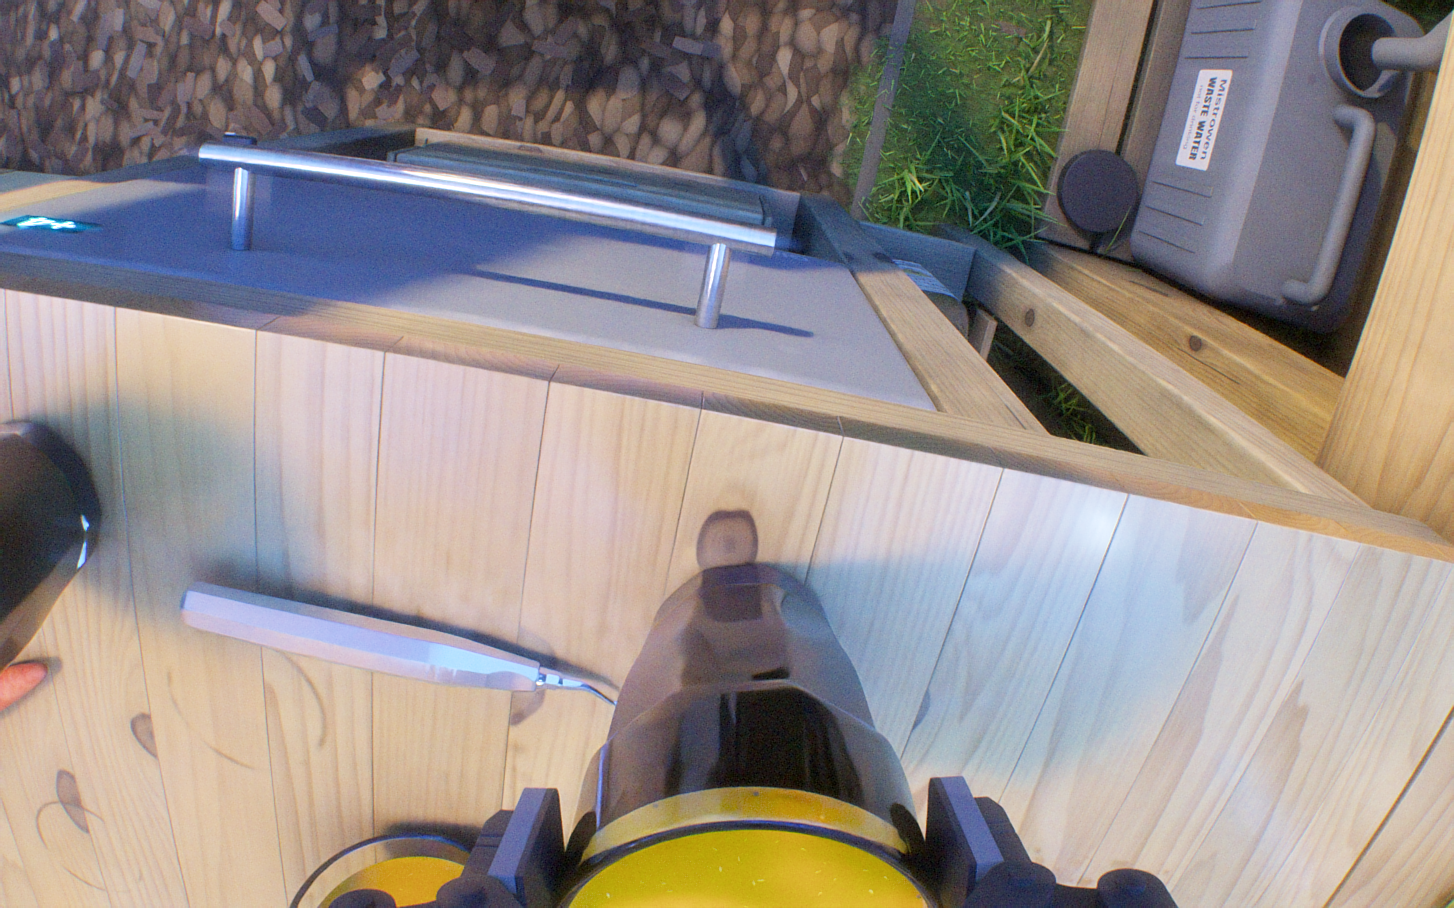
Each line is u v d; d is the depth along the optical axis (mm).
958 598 280
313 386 253
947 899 172
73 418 257
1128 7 936
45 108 1029
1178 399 483
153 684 297
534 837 170
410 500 267
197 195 448
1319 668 292
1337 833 327
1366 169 744
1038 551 273
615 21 1016
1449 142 349
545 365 265
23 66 1004
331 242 393
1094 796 313
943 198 1097
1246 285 849
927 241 905
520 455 262
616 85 1046
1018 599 280
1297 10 739
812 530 270
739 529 270
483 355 262
